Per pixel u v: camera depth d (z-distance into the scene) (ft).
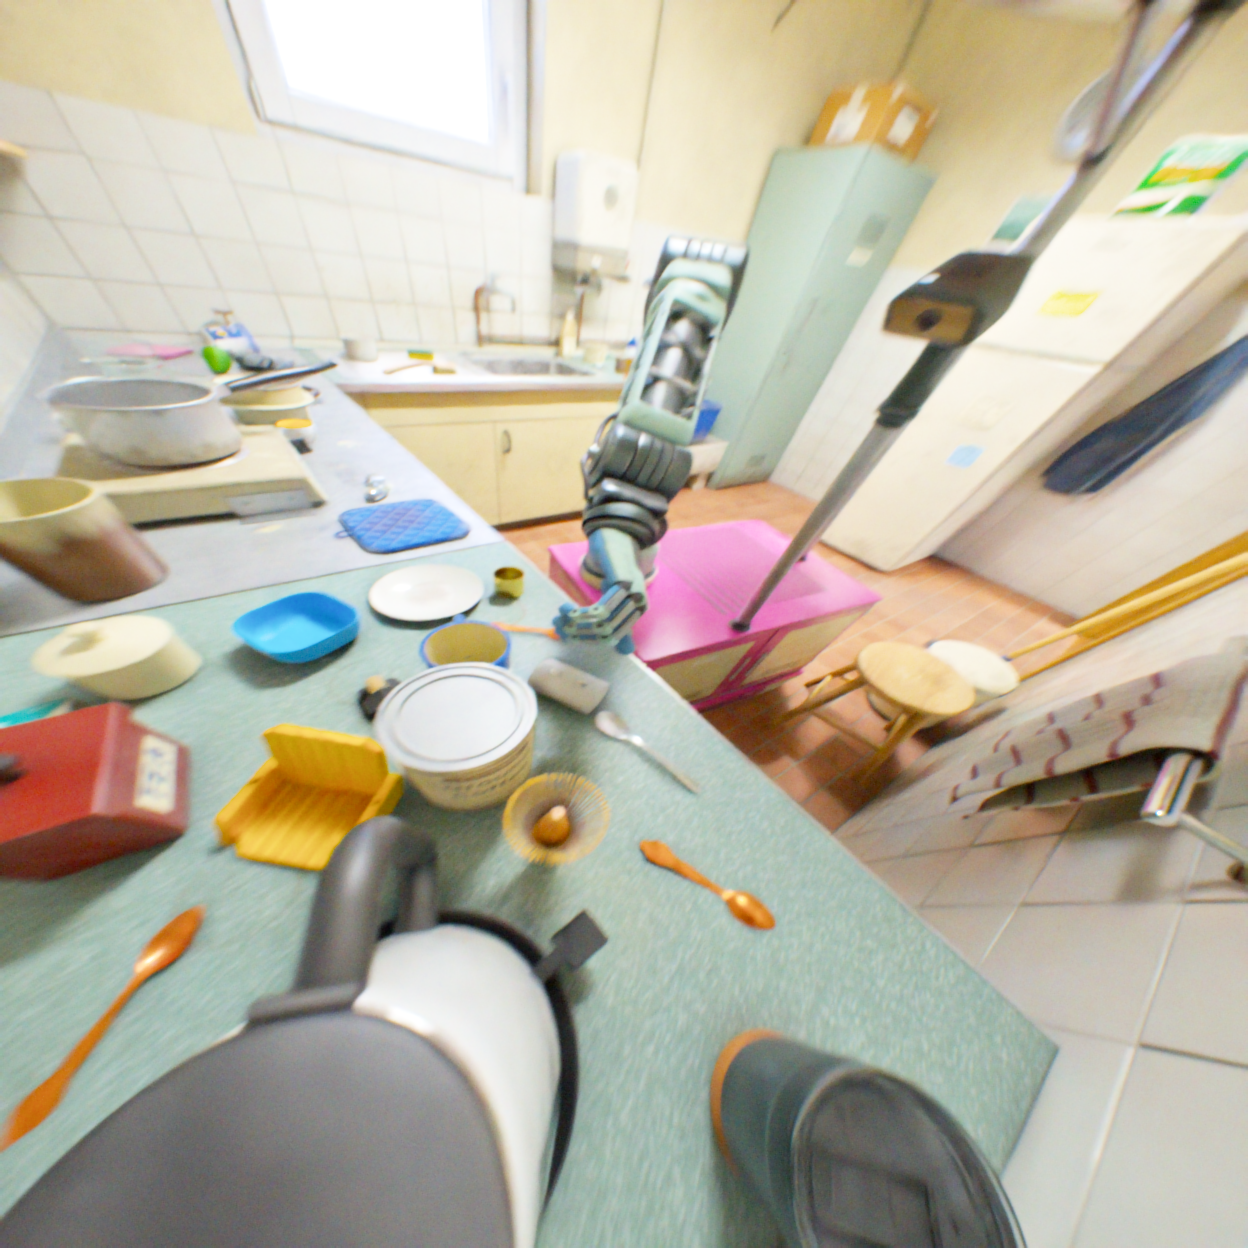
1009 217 5.995
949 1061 0.887
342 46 4.023
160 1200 0.309
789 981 0.959
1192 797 1.434
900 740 3.762
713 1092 0.799
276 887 0.985
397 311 5.473
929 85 6.046
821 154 5.799
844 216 5.975
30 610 1.539
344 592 1.812
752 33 5.106
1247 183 4.634
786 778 4.218
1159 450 5.864
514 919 0.990
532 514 7.138
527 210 5.339
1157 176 4.356
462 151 4.871
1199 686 1.517
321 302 5.047
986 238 6.249
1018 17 5.272
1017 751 1.913
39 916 0.899
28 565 1.415
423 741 0.888
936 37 5.819
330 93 4.189
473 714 0.954
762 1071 0.711
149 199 3.920
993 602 7.356
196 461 2.039
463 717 0.945
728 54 5.145
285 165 4.153
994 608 7.204
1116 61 1.638
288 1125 0.342
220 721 1.289
